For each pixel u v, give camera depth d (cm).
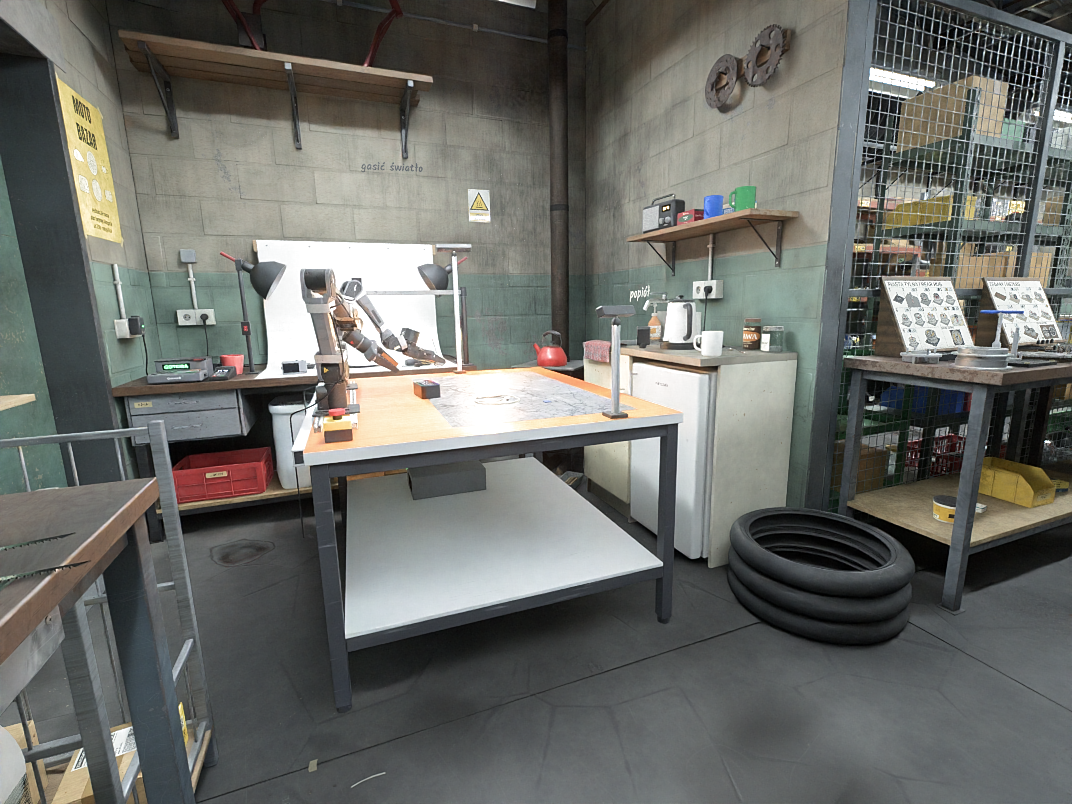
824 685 144.2
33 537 47.9
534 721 133.4
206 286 288.6
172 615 182.2
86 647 70.4
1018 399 250.1
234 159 283.5
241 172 285.7
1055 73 224.0
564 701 139.9
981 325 229.7
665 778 116.8
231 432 242.8
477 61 322.9
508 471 262.5
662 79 272.9
